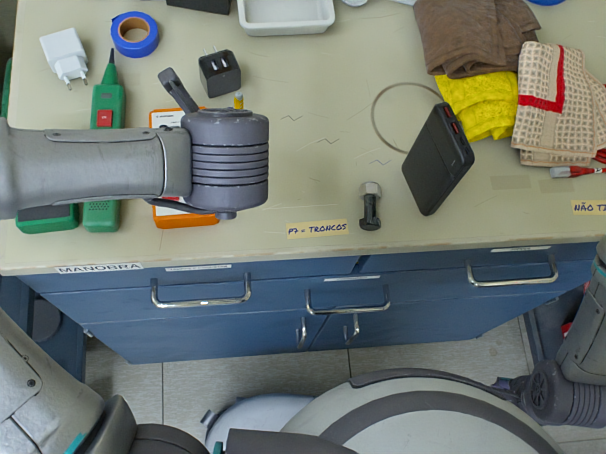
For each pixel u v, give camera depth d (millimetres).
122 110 684
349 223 682
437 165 608
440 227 689
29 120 693
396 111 738
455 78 709
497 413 394
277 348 1314
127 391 1409
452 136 566
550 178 723
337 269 757
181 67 734
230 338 1149
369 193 673
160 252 652
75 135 359
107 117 669
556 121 717
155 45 734
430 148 612
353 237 676
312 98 734
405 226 686
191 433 1389
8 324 341
